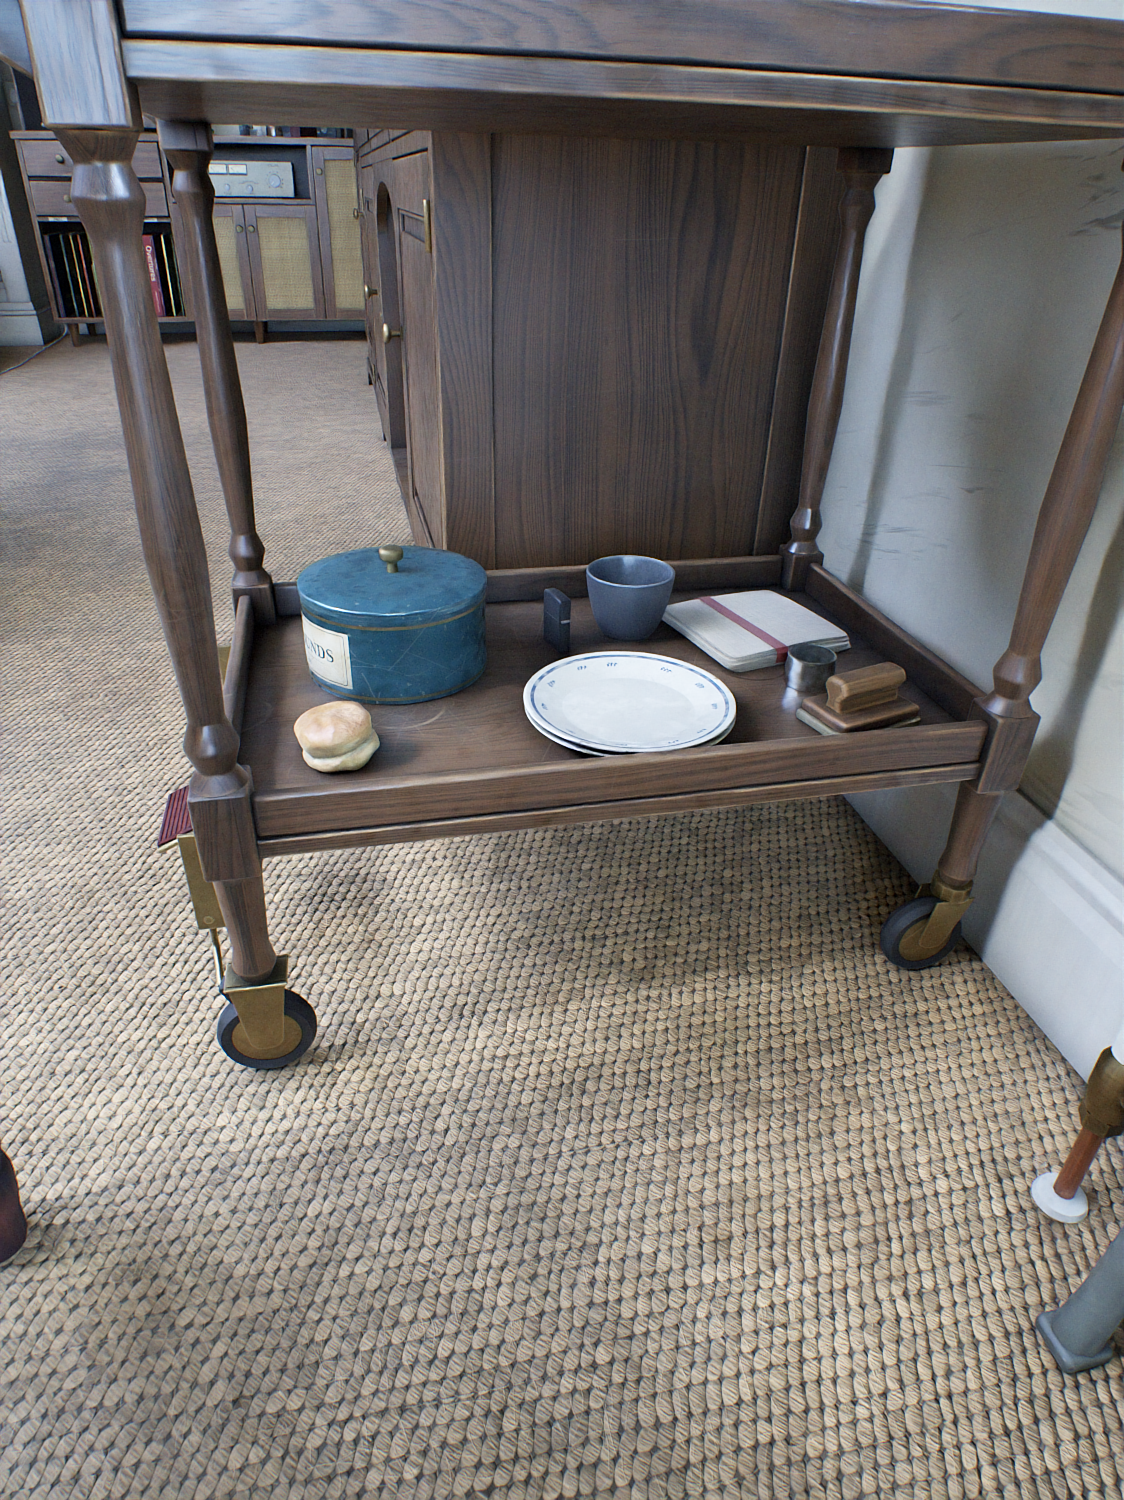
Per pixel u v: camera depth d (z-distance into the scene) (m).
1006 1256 0.659
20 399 3.079
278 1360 0.590
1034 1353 0.603
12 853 1.024
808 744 0.728
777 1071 0.796
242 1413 0.563
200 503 2.132
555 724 0.775
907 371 0.982
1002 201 0.819
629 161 0.950
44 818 1.081
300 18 0.435
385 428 2.237
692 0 0.464
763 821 1.111
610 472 1.114
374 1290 0.630
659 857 1.047
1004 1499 0.533
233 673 0.804
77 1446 0.545
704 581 1.086
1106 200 0.709
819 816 1.123
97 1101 0.753
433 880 1.003
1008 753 0.768
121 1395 0.570
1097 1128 0.639
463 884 0.999
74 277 3.965
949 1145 0.737
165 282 4.115
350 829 0.676
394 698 0.832
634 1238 0.666
